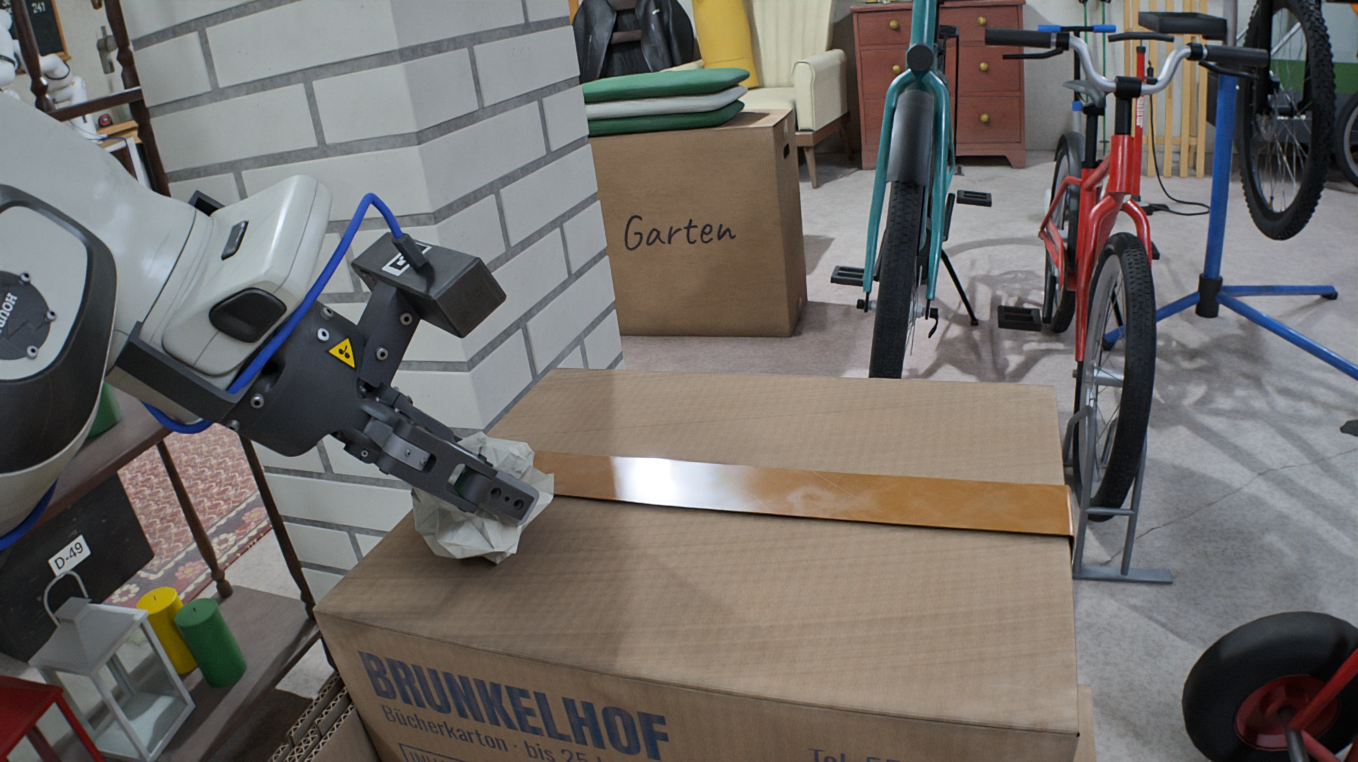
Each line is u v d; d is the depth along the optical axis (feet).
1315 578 3.871
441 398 2.832
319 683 4.286
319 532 3.419
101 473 2.907
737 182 7.081
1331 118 5.289
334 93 2.427
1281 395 5.549
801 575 1.428
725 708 1.230
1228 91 5.358
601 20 13.578
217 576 4.348
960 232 9.770
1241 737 2.868
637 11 13.352
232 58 2.482
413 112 2.377
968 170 12.507
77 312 0.843
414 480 1.249
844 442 1.801
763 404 2.000
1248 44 6.802
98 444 3.118
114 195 1.000
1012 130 12.107
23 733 2.723
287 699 4.188
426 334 2.727
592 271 3.576
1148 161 11.227
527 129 3.013
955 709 1.110
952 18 11.650
